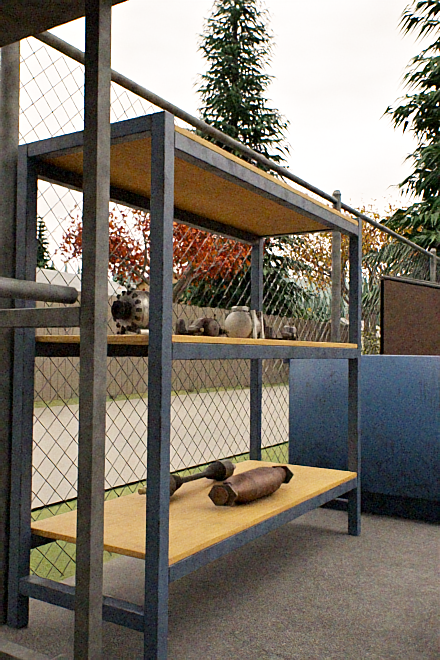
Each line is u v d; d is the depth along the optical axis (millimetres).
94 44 1396
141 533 1819
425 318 4461
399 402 3049
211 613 1950
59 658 1372
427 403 2979
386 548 2622
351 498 2807
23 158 1871
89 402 1374
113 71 2294
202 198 2350
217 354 1803
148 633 1574
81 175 2054
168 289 1604
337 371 3221
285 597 2084
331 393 3235
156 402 1583
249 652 1702
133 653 1690
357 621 1907
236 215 2634
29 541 1863
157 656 1560
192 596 2082
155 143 1609
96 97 1389
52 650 1703
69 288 1386
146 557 1584
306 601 2053
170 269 1612
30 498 1867
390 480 3061
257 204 2435
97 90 1389
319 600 2063
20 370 1852
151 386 1592
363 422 3141
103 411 1396
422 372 2995
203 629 1838
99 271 1387
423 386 2991
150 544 1579
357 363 2811
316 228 2890
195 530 1855
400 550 2598
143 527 1881
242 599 2062
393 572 2337
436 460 2950
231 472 2595
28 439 1861
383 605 2031
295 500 2253
